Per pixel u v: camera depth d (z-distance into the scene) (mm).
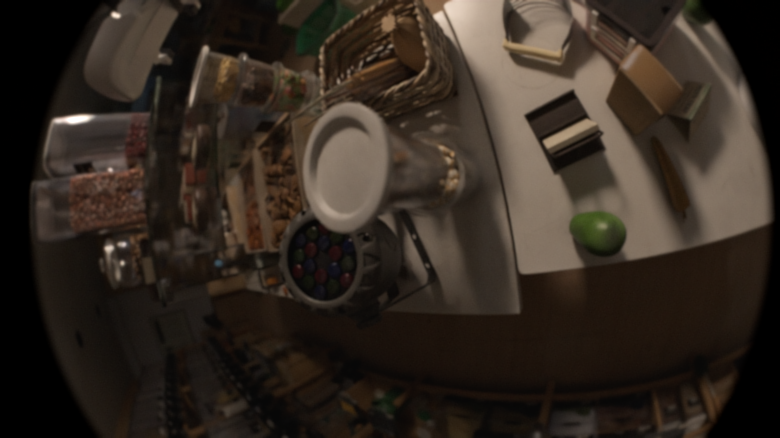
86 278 1279
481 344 1323
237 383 1426
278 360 1827
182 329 3109
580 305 974
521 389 1178
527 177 368
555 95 315
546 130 333
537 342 1118
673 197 207
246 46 2362
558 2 256
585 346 953
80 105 880
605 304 893
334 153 220
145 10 67
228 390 1492
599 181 297
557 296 1047
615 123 264
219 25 1945
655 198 240
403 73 445
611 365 851
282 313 2903
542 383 1098
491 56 364
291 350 2066
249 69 350
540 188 357
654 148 224
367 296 312
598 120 281
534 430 697
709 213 170
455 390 1294
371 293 315
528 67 331
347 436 1465
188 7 134
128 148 271
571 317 1004
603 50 238
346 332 2083
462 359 1410
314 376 1828
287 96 421
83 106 973
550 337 1074
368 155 196
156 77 4623
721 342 373
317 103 333
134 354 2072
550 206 351
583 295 964
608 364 863
